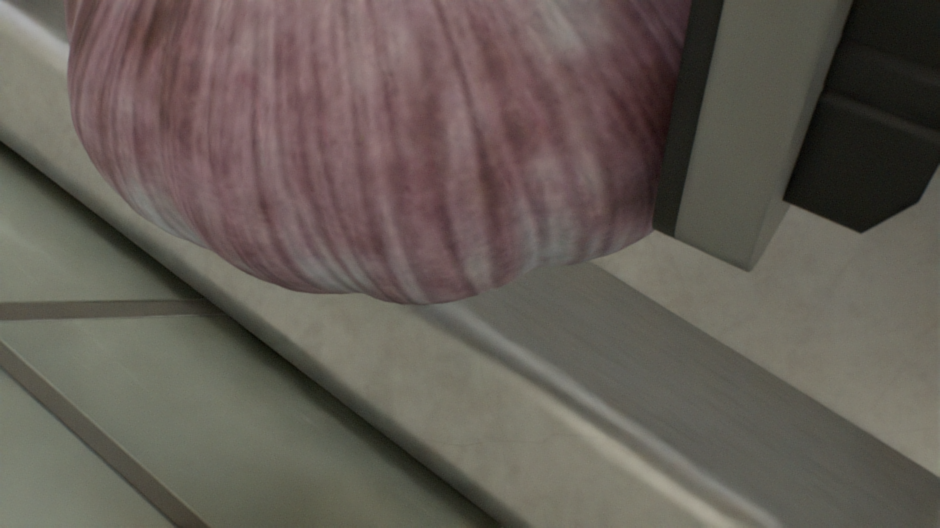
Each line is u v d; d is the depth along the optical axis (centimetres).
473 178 7.7
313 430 12.2
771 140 6.1
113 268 13.7
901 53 5.6
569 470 11.3
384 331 12.4
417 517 11.5
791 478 12.3
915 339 17.5
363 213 7.9
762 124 6.0
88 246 14.0
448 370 12.0
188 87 8.0
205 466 10.3
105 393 10.6
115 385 10.9
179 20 7.9
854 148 6.3
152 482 9.6
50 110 14.8
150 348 12.1
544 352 12.0
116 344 11.8
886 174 6.3
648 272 19.5
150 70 8.2
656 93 7.5
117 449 9.8
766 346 18.5
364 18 7.4
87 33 8.7
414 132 7.5
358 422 13.0
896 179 6.3
